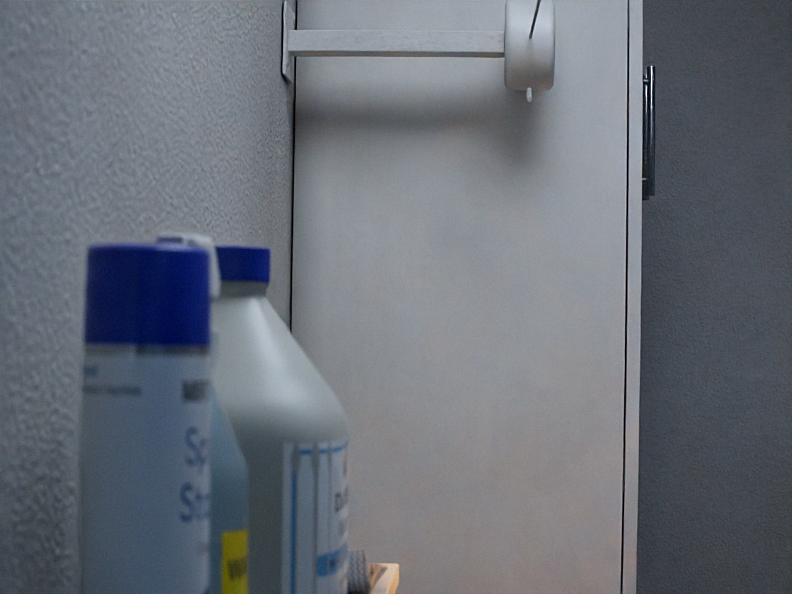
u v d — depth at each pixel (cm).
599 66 191.7
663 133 250.6
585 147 191.6
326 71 193.9
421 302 192.5
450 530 191.6
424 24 193.2
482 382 191.8
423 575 191.7
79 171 93.0
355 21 193.8
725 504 248.6
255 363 97.7
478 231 192.2
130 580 73.7
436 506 191.8
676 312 249.8
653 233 250.3
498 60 192.5
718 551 248.5
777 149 249.3
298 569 95.1
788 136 249.2
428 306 192.4
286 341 100.3
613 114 191.4
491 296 191.9
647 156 216.4
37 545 84.9
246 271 100.8
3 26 77.6
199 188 132.1
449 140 192.7
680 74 250.6
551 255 191.6
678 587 248.8
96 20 96.3
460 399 191.9
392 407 192.4
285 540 94.9
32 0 82.5
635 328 190.9
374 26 193.6
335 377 193.0
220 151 142.1
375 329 192.8
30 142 82.8
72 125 91.2
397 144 193.1
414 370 192.4
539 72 179.9
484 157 192.4
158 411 74.0
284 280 188.0
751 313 249.0
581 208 191.4
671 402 249.6
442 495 191.8
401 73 193.3
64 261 90.0
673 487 249.2
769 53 249.7
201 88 132.2
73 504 92.5
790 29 249.5
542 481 191.0
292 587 95.0
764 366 248.7
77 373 93.3
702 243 249.8
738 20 250.1
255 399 96.0
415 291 192.6
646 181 216.2
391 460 192.3
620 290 190.9
